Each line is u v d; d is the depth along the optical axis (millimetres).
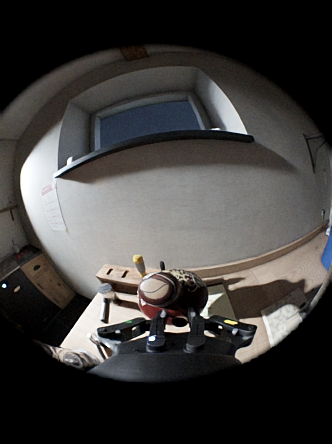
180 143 253
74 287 752
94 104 342
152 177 298
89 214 376
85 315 184
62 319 385
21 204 554
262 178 228
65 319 407
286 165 172
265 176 222
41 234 548
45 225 488
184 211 312
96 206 359
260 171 223
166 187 300
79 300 793
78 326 122
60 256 557
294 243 224
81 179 338
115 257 420
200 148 248
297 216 208
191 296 121
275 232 264
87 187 343
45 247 599
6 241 391
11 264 278
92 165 315
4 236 375
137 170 299
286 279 134
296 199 193
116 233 377
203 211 302
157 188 306
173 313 84
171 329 155
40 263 585
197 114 393
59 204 399
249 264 306
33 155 353
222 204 285
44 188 395
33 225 558
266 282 195
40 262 590
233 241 312
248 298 177
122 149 276
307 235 181
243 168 237
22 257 444
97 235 400
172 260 374
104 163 307
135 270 340
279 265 225
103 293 230
